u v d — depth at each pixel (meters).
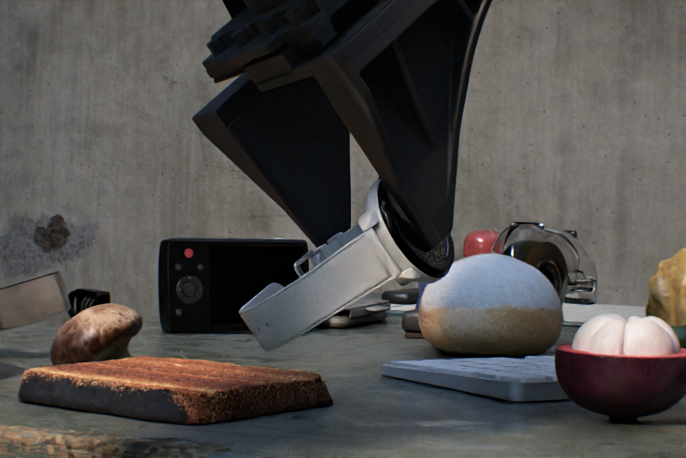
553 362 0.844
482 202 2.125
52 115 2.398
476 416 0.671
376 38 0.552
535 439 0.611
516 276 0.910
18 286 0.822
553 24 2.083
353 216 2.201
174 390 0.623
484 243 1.107
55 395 0.656
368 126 0.559
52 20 2.397
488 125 2.121
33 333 0.984
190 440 0.584
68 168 2.387
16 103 2.425
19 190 2.424
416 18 0.562
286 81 0.575
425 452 0.573
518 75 2.103
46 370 0.673
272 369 0.716
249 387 0.647
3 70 2.434
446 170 0.588
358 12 0.592
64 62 2.388
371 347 0.964
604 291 2.059
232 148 0.636
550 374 0.743
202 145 2.294
